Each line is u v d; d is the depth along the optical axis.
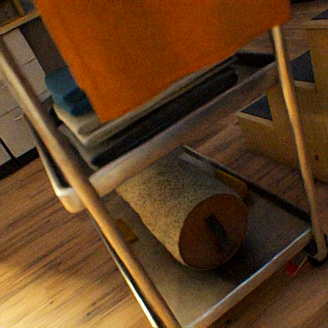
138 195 0.825
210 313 0.631
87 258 1.165
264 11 0.366
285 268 0.766
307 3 2.769
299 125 0.552
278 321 0.730
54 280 1.137
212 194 0.672
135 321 0.877
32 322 1.014
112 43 0.293
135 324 0.869
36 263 1.256
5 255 1.386
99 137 0.477
